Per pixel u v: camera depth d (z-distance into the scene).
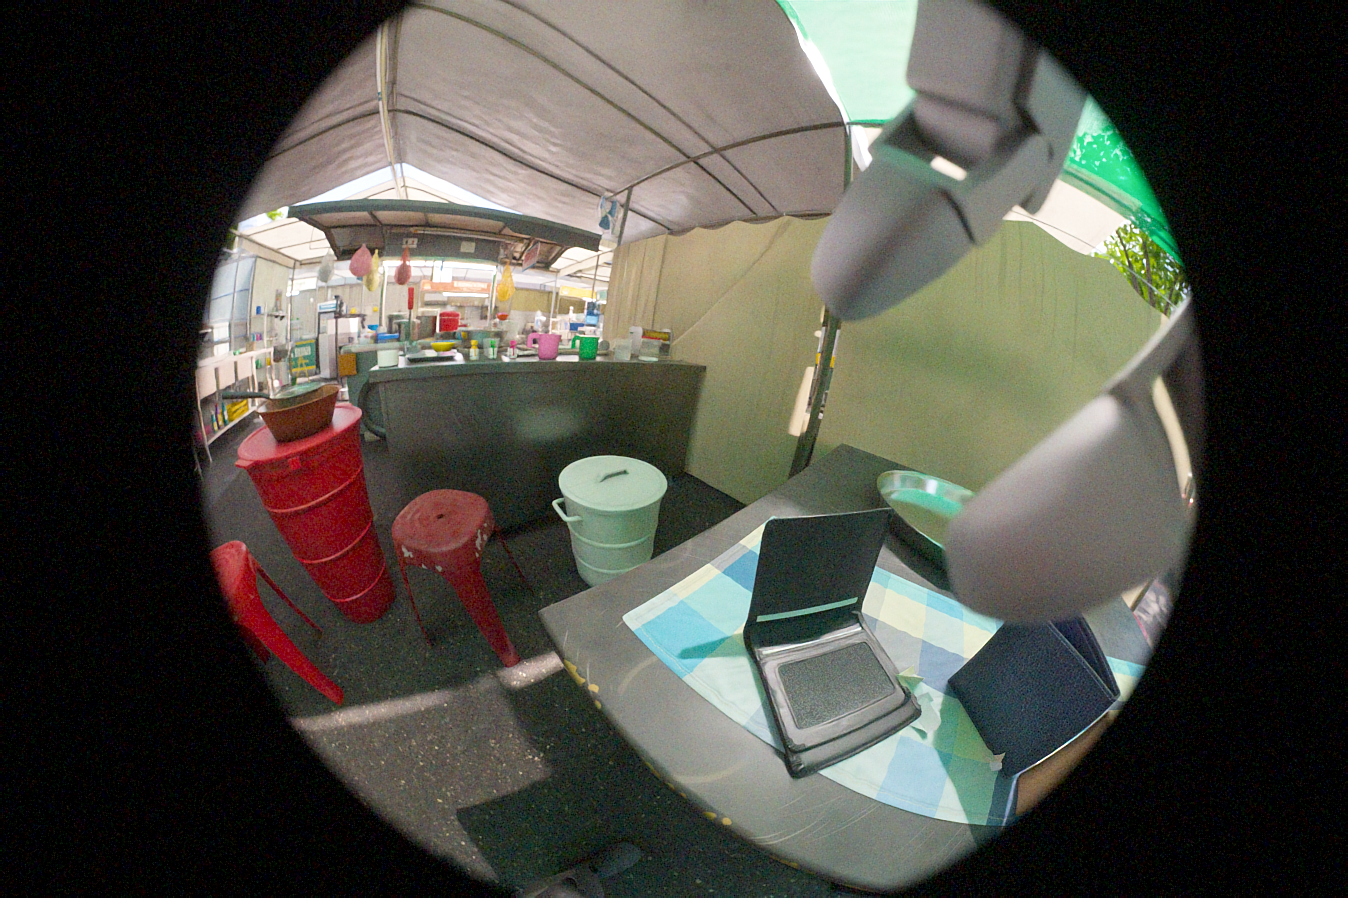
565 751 0.337
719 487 1.800
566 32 0.402
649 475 1.016
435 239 1.562
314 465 0.243
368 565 0.403
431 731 0.206
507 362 0.818
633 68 0.727
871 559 0.168
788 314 1.366
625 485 0.908
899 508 0.360
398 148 0.836
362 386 1.186
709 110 1.064
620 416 1.317
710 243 1.602
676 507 1.588
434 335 1.833
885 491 0.411
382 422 1.392
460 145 1.175
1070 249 0.330
